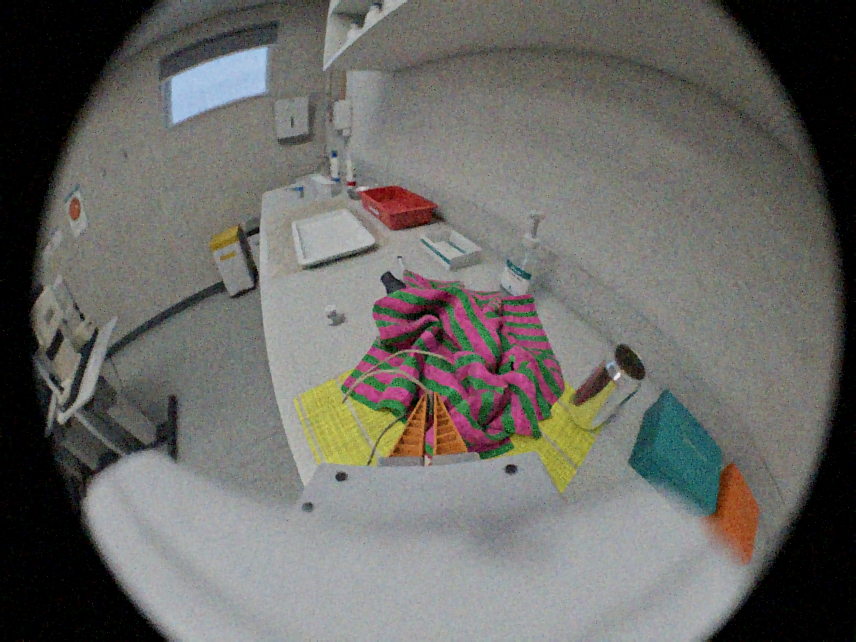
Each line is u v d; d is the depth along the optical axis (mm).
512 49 324
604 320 424
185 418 823
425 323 347
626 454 248
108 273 570
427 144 699
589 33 151
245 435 913
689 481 142
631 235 333
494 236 609
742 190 109
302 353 333
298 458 223
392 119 796
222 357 1214
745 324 158
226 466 753
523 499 74
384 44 360
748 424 138
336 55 405
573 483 227
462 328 345
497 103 439
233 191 1354
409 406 291
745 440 133
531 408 252
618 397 218
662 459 183
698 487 130
